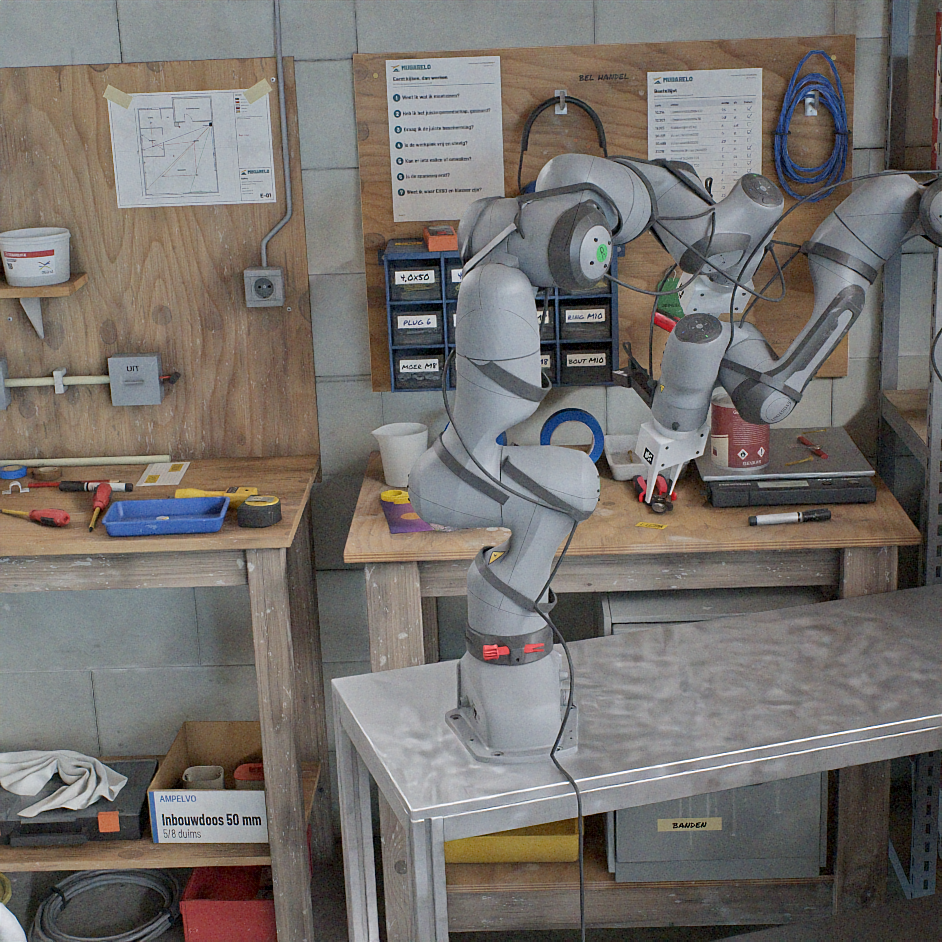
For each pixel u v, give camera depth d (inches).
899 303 132.60
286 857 125.25
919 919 113.48
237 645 141.87
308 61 128.48
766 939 111.93
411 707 98.45
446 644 141.54
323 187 131.08
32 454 136.78
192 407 135.46
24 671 142.92
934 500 118.66
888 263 131.74
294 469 132.46
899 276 132.01
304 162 130.59
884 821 119.68
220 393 135.09
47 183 130.65
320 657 139.27
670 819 119.60
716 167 129.36
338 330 134.23
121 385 133.04
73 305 133.30
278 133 129.29
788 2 126.62
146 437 136.22
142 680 142.92
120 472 133.54
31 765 134.81
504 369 88.51
